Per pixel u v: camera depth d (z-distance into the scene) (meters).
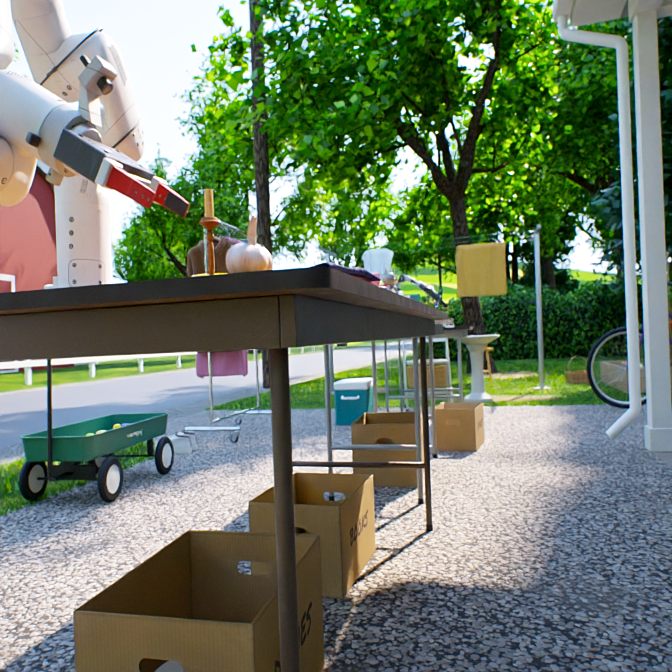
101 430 3.375
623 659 1.345
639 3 3.411
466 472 3.203
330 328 0.821
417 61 10.064
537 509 2.487
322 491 2.162
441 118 10.246
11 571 2.075
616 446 3.695
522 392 7.107
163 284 0.666
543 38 10.010
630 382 3.631
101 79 0.742
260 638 0.981
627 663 1.328
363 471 3.003
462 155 10.342
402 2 8.697
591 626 1.499
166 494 3.047
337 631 1.537
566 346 14.730
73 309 0.763
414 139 10.474
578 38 3.809
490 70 9.838
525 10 10.183
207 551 1.440
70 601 1.799
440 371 8.239
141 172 0.775
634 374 3.610
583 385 7.586
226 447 4.339
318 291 0.667
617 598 1.645
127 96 1.039
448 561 1.971
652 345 3.504
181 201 0.787
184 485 3.224
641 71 3.506
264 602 1.410
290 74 8.060
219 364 4.762
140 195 0.692
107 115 1.021
